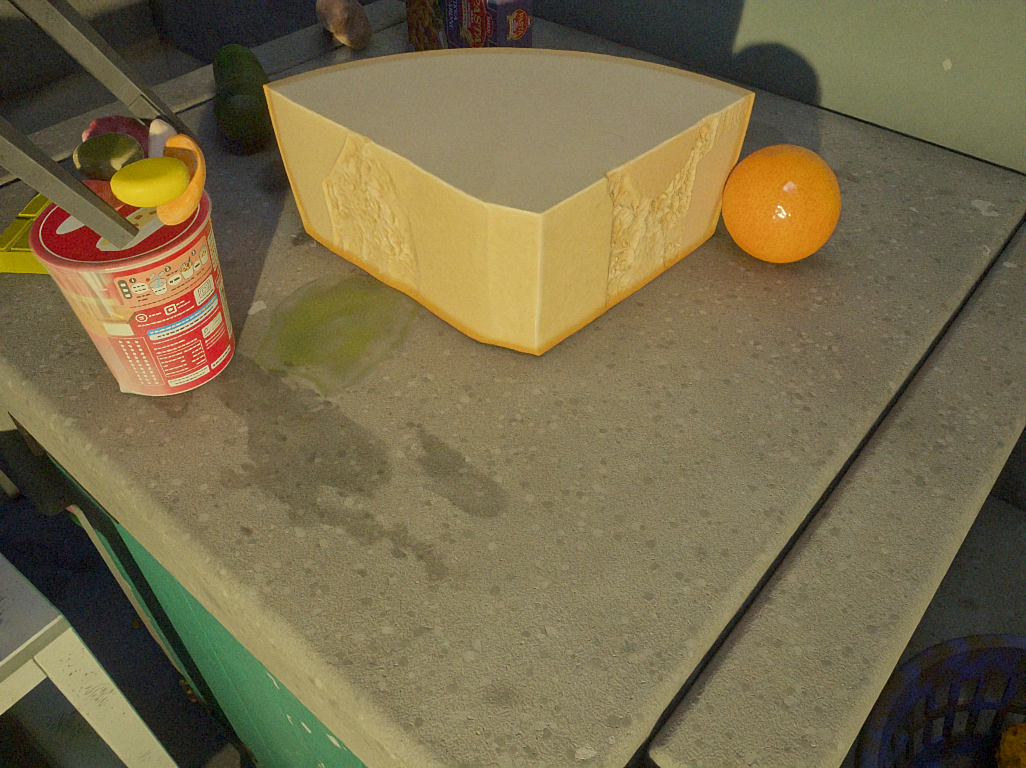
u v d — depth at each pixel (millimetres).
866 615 353
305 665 341
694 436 427
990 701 542
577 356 470
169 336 416
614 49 778
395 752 316
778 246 501
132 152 335
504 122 463
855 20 644
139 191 318
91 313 400
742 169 504
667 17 749
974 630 631
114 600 1255
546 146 444
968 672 530
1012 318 495
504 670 335
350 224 510
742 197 498
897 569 369
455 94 488
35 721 898
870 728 486
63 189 305
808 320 494
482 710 323
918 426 432
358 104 477
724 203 517
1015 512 712
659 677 333
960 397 447
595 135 454
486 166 429
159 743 681
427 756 311
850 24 648
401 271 500
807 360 468
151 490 400
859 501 396
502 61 521
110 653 1193
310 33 804
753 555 375
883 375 460
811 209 486
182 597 611
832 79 681
